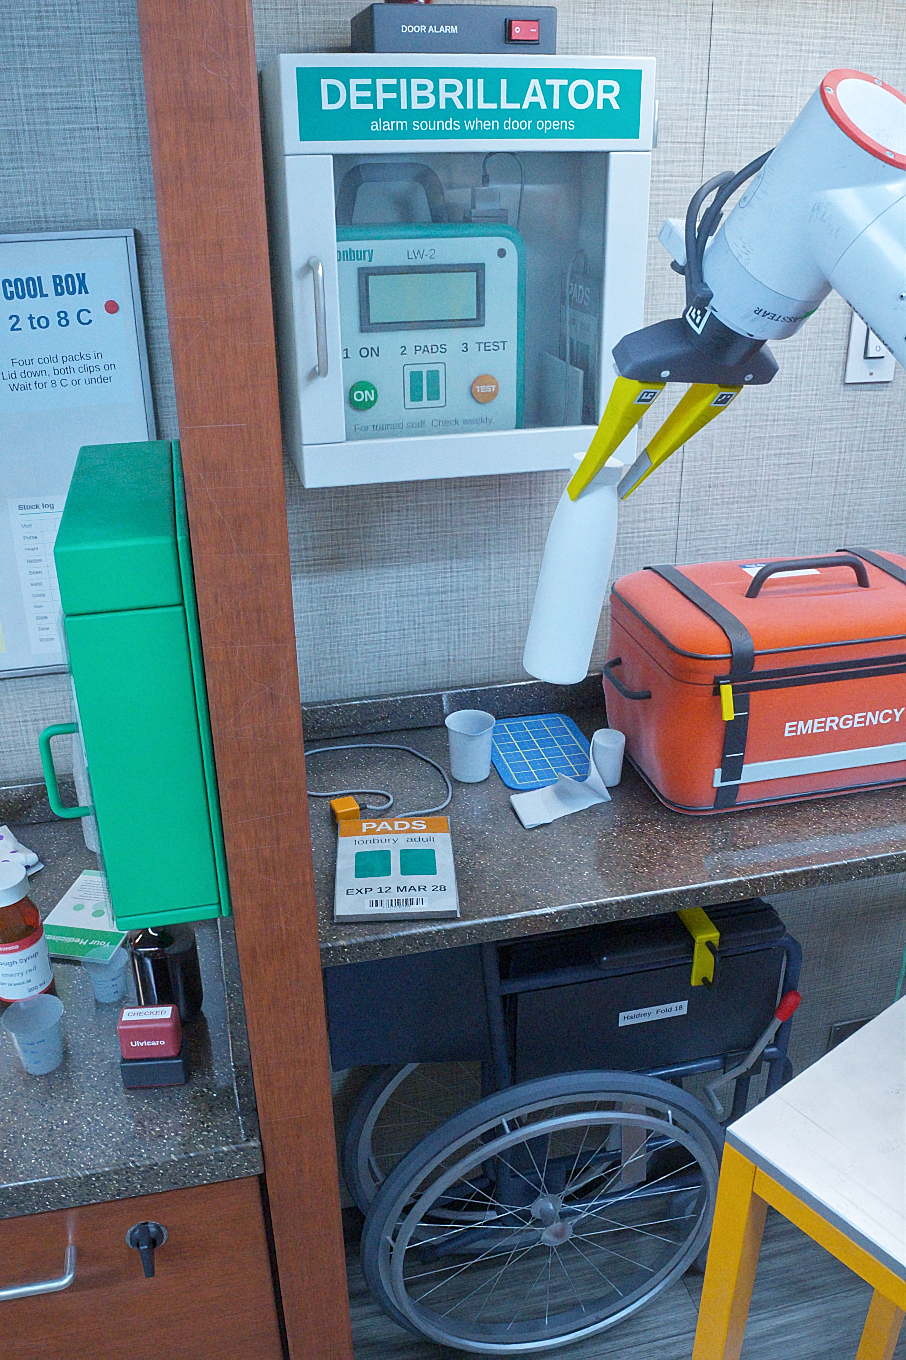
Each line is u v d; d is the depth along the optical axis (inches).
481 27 40.81
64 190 45.29
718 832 49.59
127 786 31.85
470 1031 58.88
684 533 58.41
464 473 46.60
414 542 55.23
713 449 56.87
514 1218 64.99
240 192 25.53
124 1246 39.20
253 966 34.56
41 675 53.60
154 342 48.60
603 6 47.05
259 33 44.55
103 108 44.38
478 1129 58.34
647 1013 60.64
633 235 44.11
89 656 30.01
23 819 55.62
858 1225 31.33
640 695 50.49
